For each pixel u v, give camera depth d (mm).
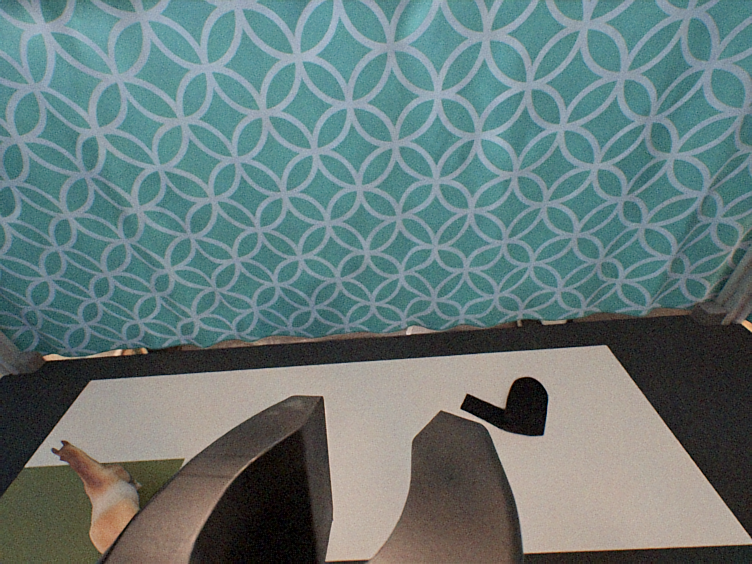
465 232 655
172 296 726
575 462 538
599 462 535
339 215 636
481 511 75
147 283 725
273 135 548
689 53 490
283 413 118
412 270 718
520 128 538
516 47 475
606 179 588
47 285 718
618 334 733
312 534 119
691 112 539
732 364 650
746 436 546
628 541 454
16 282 705
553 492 508
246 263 704
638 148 560
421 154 572
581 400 620
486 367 696
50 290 725
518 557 66
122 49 477
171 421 665
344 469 562
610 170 579
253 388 709
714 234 664
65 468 609
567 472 528
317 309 762
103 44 476
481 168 582
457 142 554
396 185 600
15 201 611
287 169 581
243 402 684
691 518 468
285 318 788
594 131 544
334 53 483
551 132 549
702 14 463
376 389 679
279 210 621
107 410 700
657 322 749
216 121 538
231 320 787
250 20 463
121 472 493
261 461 94
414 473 86
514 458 551
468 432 107
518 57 482
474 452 97
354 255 685
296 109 530
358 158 565
